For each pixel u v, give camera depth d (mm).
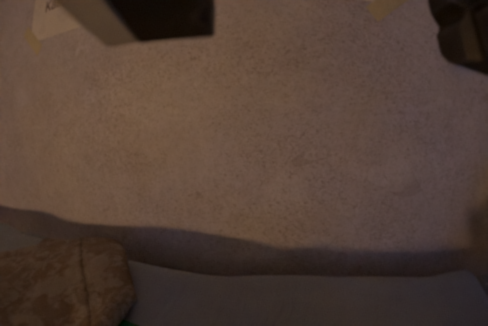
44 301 169
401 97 232
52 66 305
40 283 191
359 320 177
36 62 311
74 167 332
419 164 242
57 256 235
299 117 258
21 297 167
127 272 222
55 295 180
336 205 271
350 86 241
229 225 301
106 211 336
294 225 285
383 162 250
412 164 244
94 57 289
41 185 359
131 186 317
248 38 250
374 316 177
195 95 274
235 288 227
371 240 271
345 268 285
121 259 238
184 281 233
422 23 208
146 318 185
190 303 206
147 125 294
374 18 219
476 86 207
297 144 265
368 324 170
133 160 308
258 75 257
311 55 242
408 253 265
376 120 243
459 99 216
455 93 216
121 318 168
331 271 289
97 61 289
